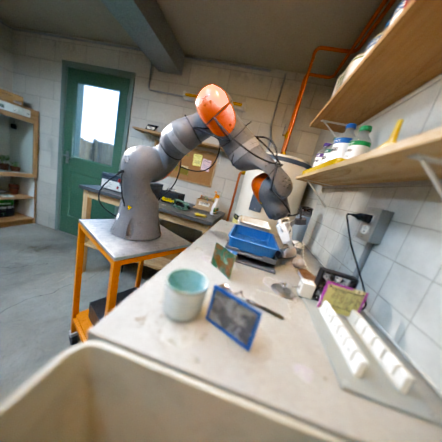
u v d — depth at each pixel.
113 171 2.048
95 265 1.819
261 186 0.689
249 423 0.228
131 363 0.248
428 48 0.448
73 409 0.260
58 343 1.036
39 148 2.170
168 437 0.252
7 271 1.462
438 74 0.512
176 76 1.747
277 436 0.223
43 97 2.043
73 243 2.121
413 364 0.362
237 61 1.616
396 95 0.637
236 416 0.230
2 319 1.089
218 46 1.493
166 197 1.612
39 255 1.756
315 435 0.215
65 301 1.321
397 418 0.257
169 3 1.216
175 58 1.570
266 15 1.131
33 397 0.201
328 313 0.422
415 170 0.399
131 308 0.331
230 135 0.573
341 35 1.138
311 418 0.231
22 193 2.293
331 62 1.366
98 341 0.259
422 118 0.530
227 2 1.111
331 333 0.390
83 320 0.985
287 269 0.695
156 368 0.243
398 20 0.404
